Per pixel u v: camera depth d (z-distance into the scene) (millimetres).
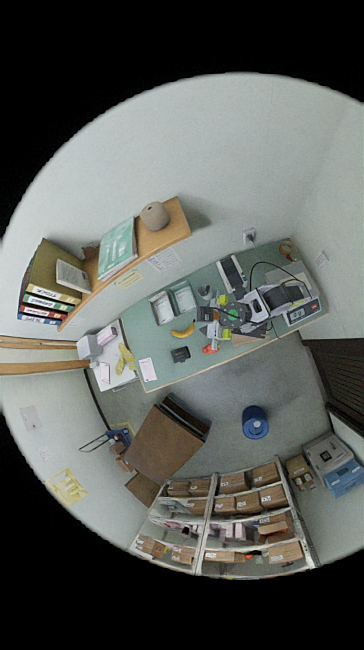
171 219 365
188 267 870
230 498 987
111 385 854
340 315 841
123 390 1615
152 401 1610
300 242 898
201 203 462
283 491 917
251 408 1521
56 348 1122
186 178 325
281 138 233
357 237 469
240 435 1577
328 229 606
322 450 1269
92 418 1314
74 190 117
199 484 1305
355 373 947
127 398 1605
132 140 104
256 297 379
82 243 302
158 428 1160
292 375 1649
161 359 877
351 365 981
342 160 264
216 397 1625
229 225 659
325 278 838
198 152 242
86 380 1550
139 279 720
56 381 949
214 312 435
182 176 311
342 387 1206
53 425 566
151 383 862
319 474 1017
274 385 1639
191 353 882
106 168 138
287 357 1669
